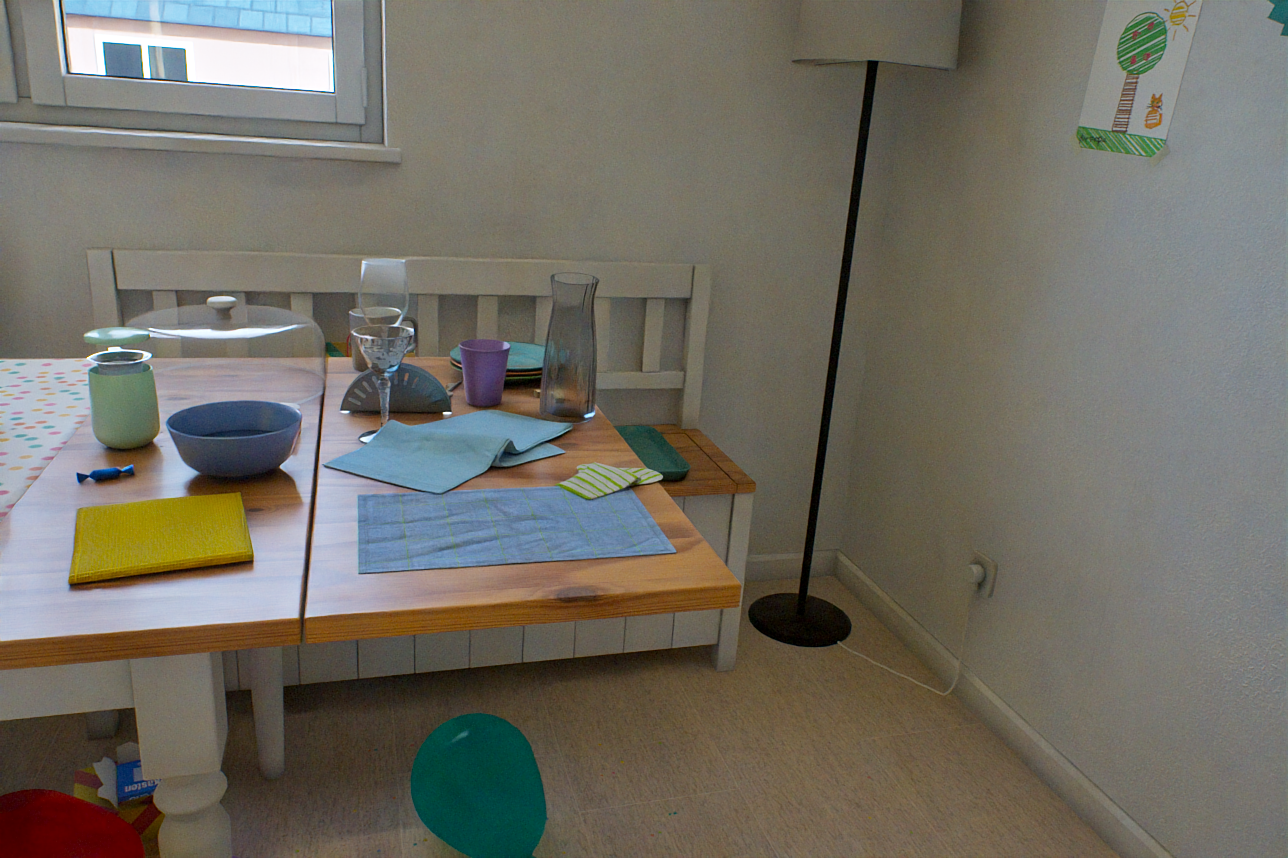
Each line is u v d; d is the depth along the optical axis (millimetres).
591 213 2145
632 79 2078
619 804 1698
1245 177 1405
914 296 2246
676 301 2270
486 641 1947
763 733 1927
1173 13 1518
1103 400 1684
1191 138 1494
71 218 1858
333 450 1183
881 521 2415
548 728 1895
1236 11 1412
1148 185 1577
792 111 2203
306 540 937
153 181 1878
